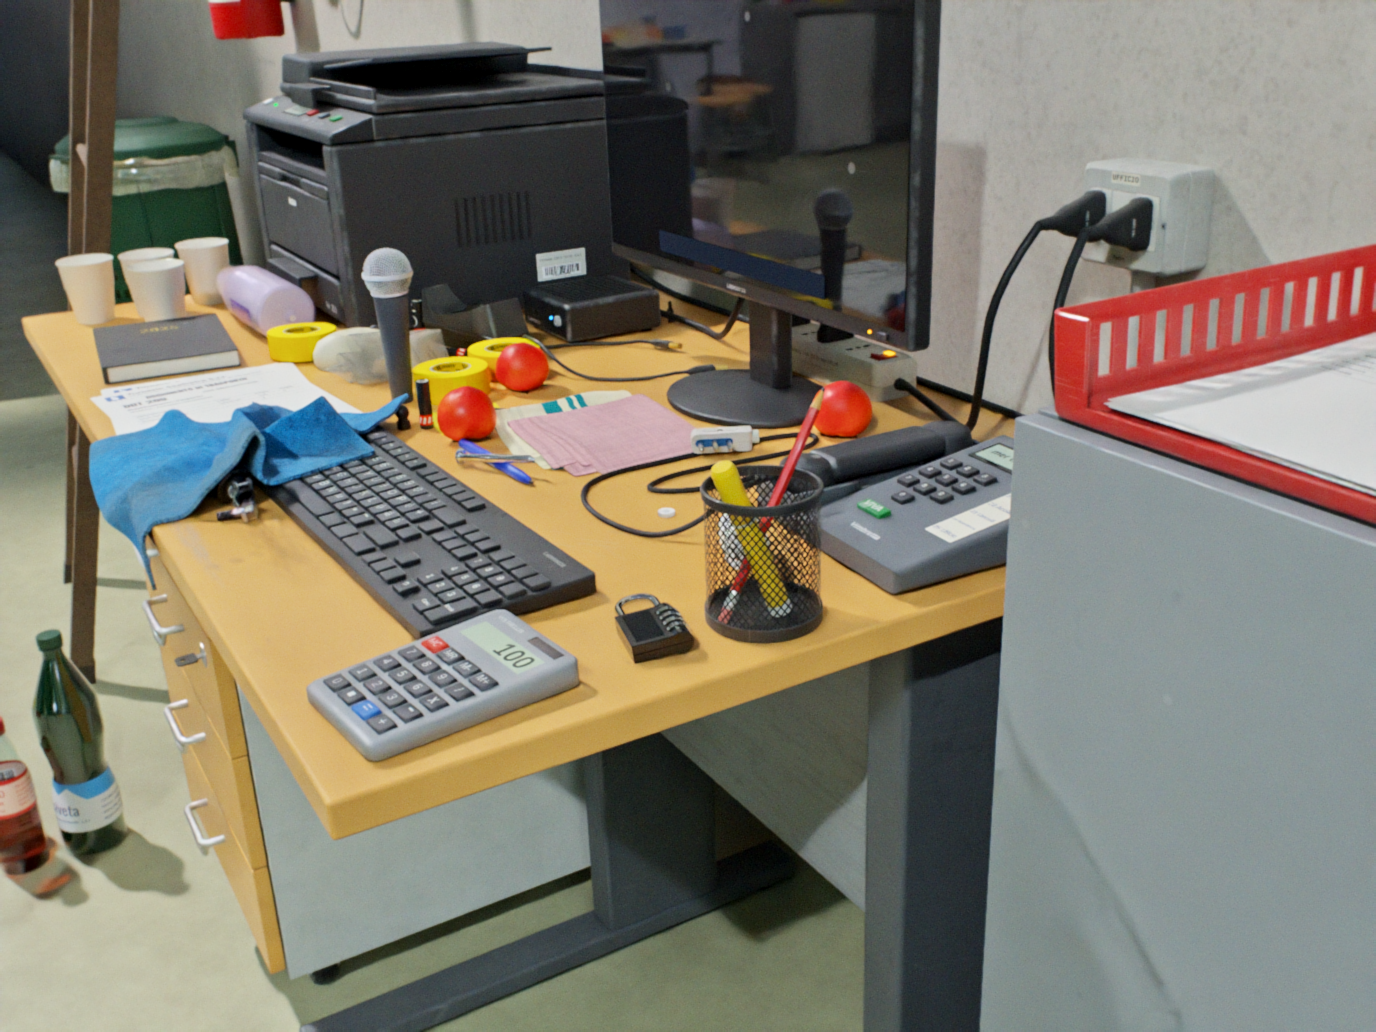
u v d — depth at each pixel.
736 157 1.302
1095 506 0.785
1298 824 0.711
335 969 1.685
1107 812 0.834
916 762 1.063
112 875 1.919
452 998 1.608
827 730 1.276
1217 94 1.088
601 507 1.144
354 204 1.626
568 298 1.646
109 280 1.819
